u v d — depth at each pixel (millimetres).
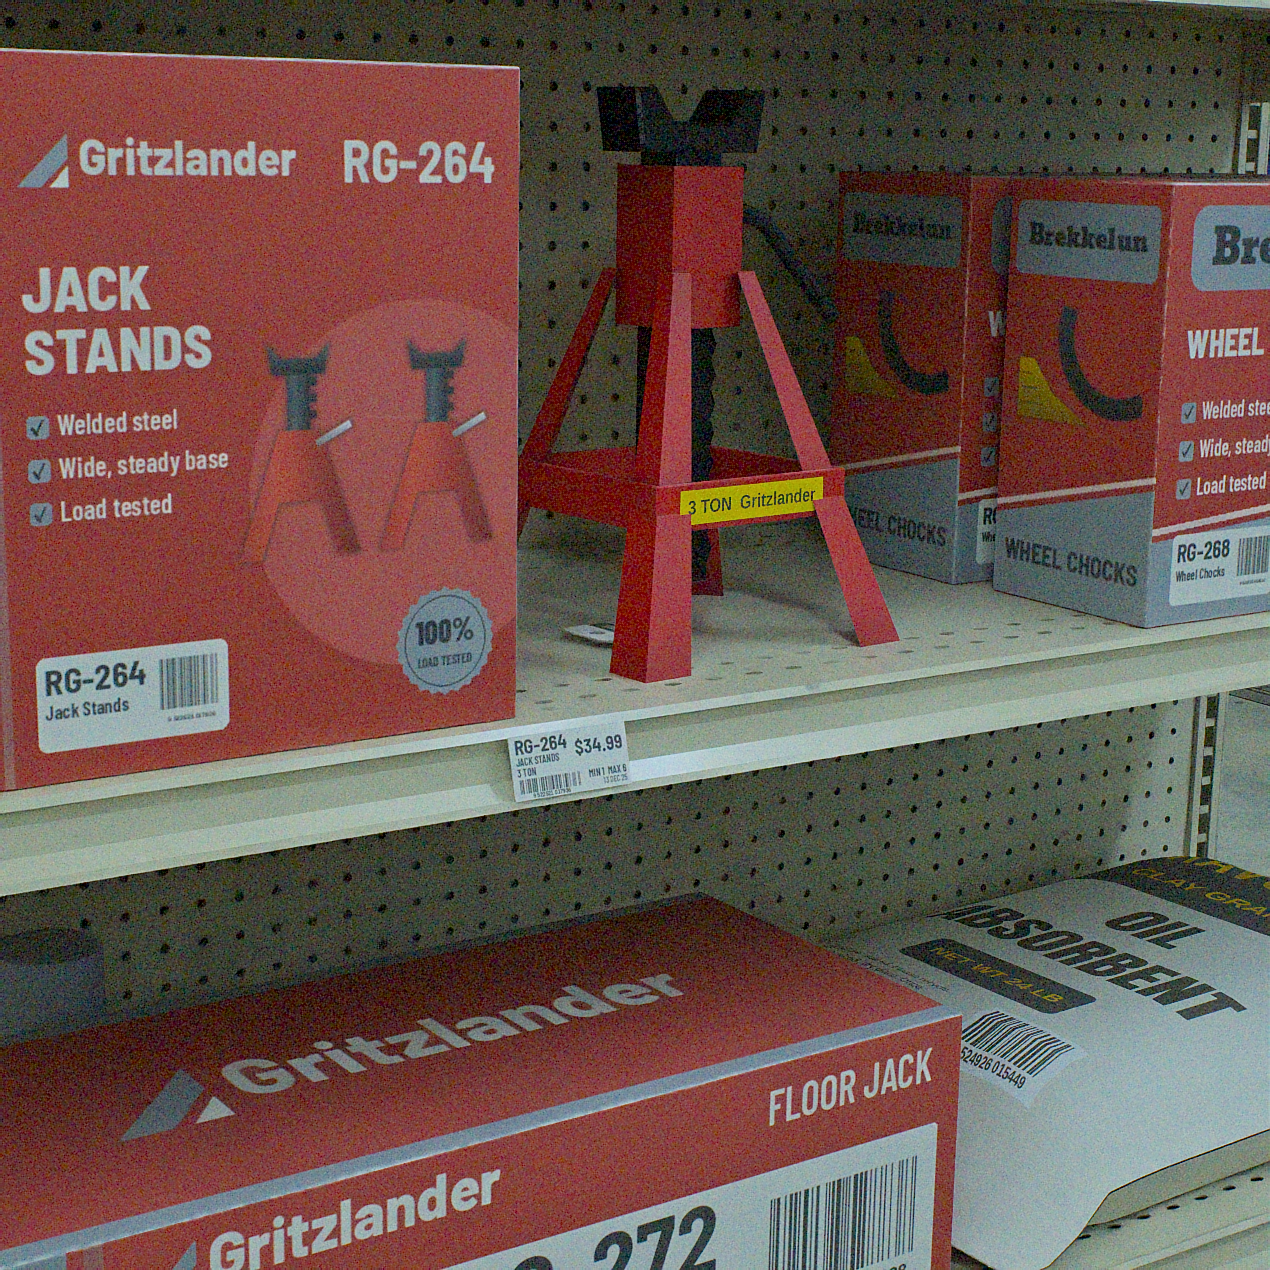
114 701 979
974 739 1803
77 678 968
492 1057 1216
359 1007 1281
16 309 925
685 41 1538
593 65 1502
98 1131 1118
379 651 1046
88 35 1317
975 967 1559
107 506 962
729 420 1616
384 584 1041
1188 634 1314
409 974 1333
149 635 983
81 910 1415
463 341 1041
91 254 938
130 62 932
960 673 1224
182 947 1458
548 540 1552
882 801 1762
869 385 1487
